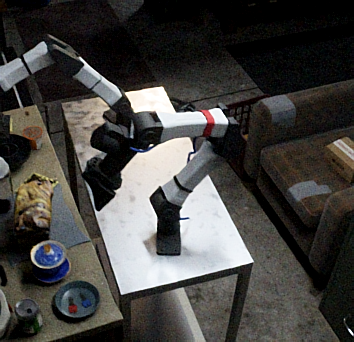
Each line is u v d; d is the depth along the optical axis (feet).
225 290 9.153
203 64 13.473
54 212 6.191
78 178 10.714
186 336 7.626
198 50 13.877
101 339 5.513
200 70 13.298
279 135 9.564
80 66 6.055
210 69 13.346
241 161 11.103
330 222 8.077
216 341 8.510
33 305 5.042
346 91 9.683
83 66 6.118
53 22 14.476
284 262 9.592
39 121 7.224
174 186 5.502
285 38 14.452
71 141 6.953
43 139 6.994
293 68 13.537
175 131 4.958
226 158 5.316
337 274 8.223
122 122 6.880
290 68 13.539
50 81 12.733
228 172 11.015
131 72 13.100
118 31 14.294
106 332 5.464
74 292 5.491
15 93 8.016
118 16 14.823
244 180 10.887
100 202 5.148
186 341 7.573
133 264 5.612
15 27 14.267
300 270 9.490
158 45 13.947
